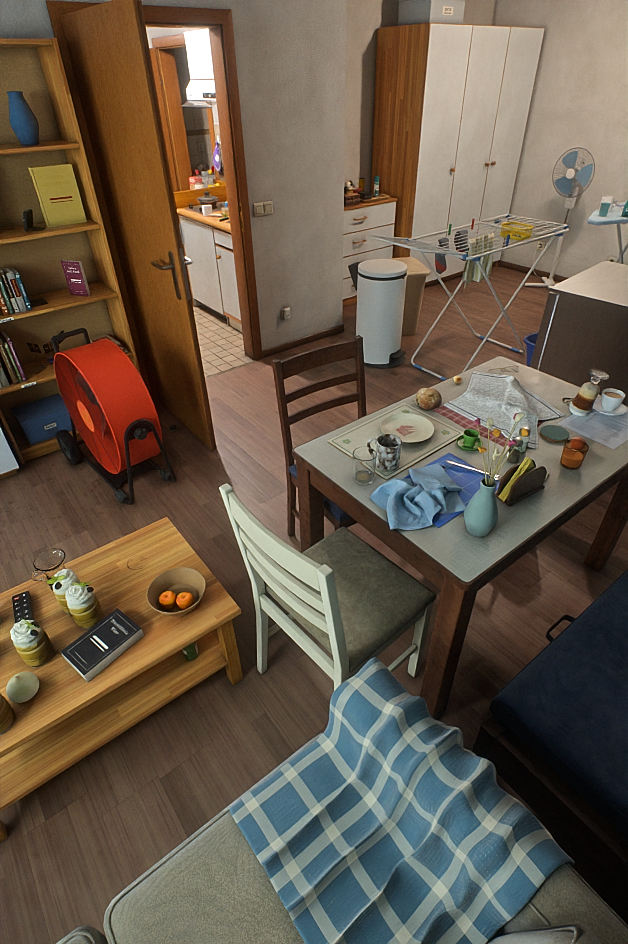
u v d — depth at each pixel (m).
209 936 1.007
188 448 3.063
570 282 2.743
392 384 3.647
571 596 2.153
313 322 4.180
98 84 2.306
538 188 5.148
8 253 2.672
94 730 1.593
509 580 2.226
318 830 1.119
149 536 1.887
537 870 0.927
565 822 1.290
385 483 1.543
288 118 3.256
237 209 3.353
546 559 2.318
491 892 0.956
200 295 4.723
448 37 3.987
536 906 0.904
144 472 2.884
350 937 0.974
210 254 4.261
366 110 4.511
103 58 2.168
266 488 2.753
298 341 4.163
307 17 3.038
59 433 2.843
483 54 4.267
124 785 1.608
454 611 1.382
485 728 1.412
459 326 4.455
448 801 1.011
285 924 1.013
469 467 1.641
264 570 1.429
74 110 2.335
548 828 1.496
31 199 2.623
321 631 1.501
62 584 1.543
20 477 2.869
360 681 1.226
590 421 1.859
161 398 3.419
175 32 4.439
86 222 2.660
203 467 2.911
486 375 2.148
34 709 1.375
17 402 3.051
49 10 2.333
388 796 1.134
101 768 1.649
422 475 1.584
